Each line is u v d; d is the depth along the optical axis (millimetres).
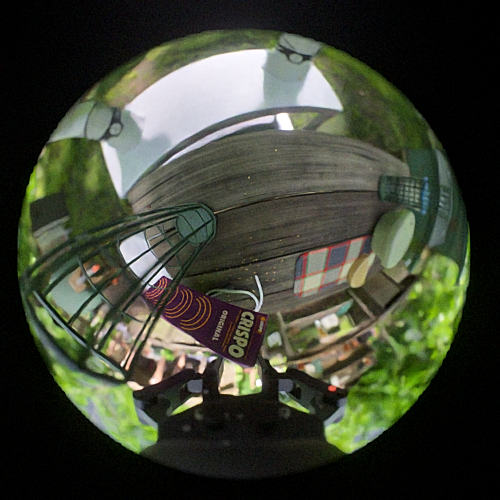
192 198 154
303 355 851
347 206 160
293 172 137
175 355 1024
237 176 141
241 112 168
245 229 186
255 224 182
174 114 144
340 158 113
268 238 196
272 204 165
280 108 159
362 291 1184
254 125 359
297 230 188
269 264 225
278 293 277
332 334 1077
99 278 415
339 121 357
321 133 95
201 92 110
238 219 177
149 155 206
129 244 375
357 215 167
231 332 97
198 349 1119
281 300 295
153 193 141
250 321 107
